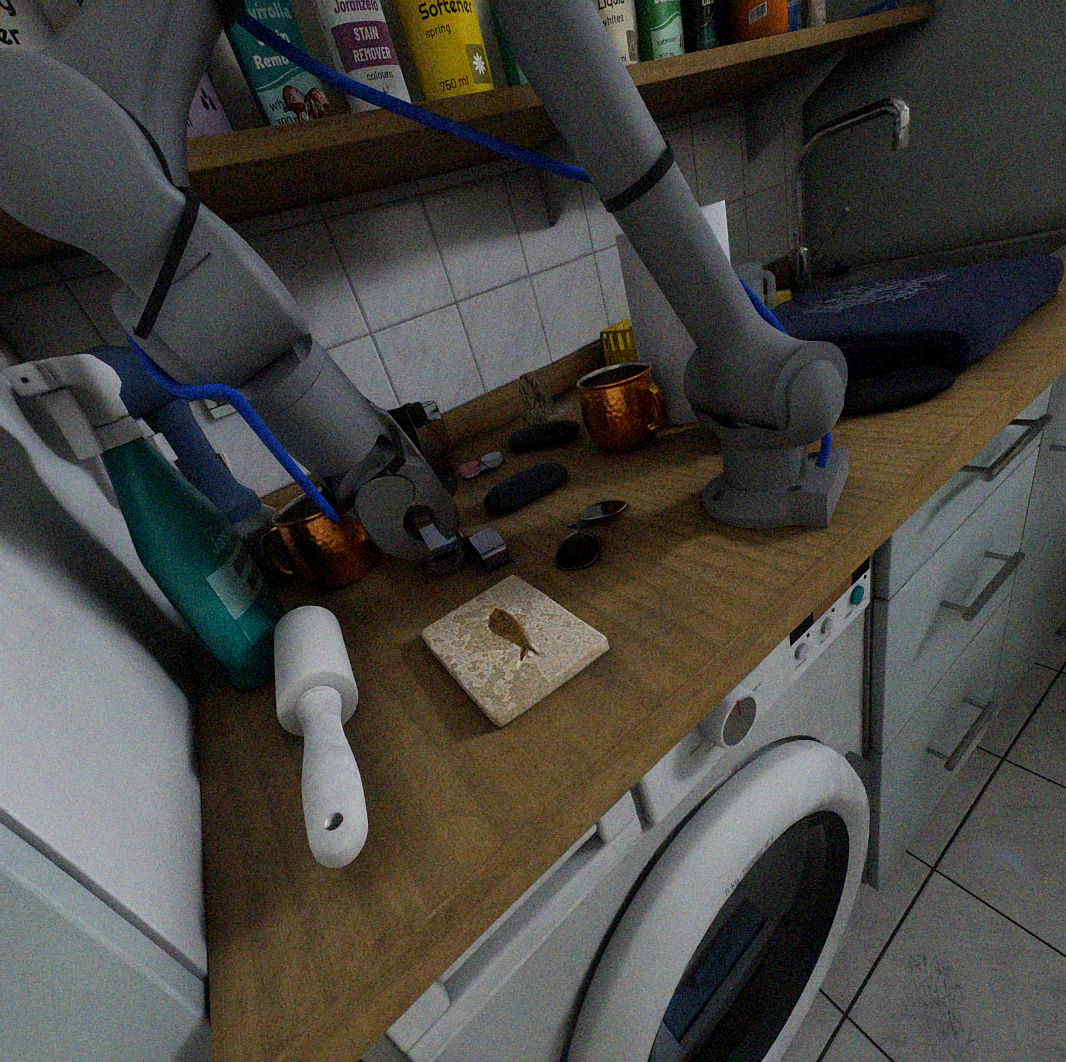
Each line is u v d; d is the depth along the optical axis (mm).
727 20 823
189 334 250
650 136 294
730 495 432
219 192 497
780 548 382
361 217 703
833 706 587
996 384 501
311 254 681
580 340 953
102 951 197
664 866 433
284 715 334
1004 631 883
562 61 271
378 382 768
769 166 1119
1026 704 1112
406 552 436
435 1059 345
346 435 334
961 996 784
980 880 887
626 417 597
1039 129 895
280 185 538
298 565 519
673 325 596
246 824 307
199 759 372
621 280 972
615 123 286
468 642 379
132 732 300
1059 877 866
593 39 268
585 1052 414
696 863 427
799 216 1018
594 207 902
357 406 338
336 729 309
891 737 679
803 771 493
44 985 190
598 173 307
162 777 304
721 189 1058
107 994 202
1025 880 873
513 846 250
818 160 1152
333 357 726
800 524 400
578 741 288
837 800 525
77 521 418
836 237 1192
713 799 462
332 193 644
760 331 360
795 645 483
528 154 320
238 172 459
